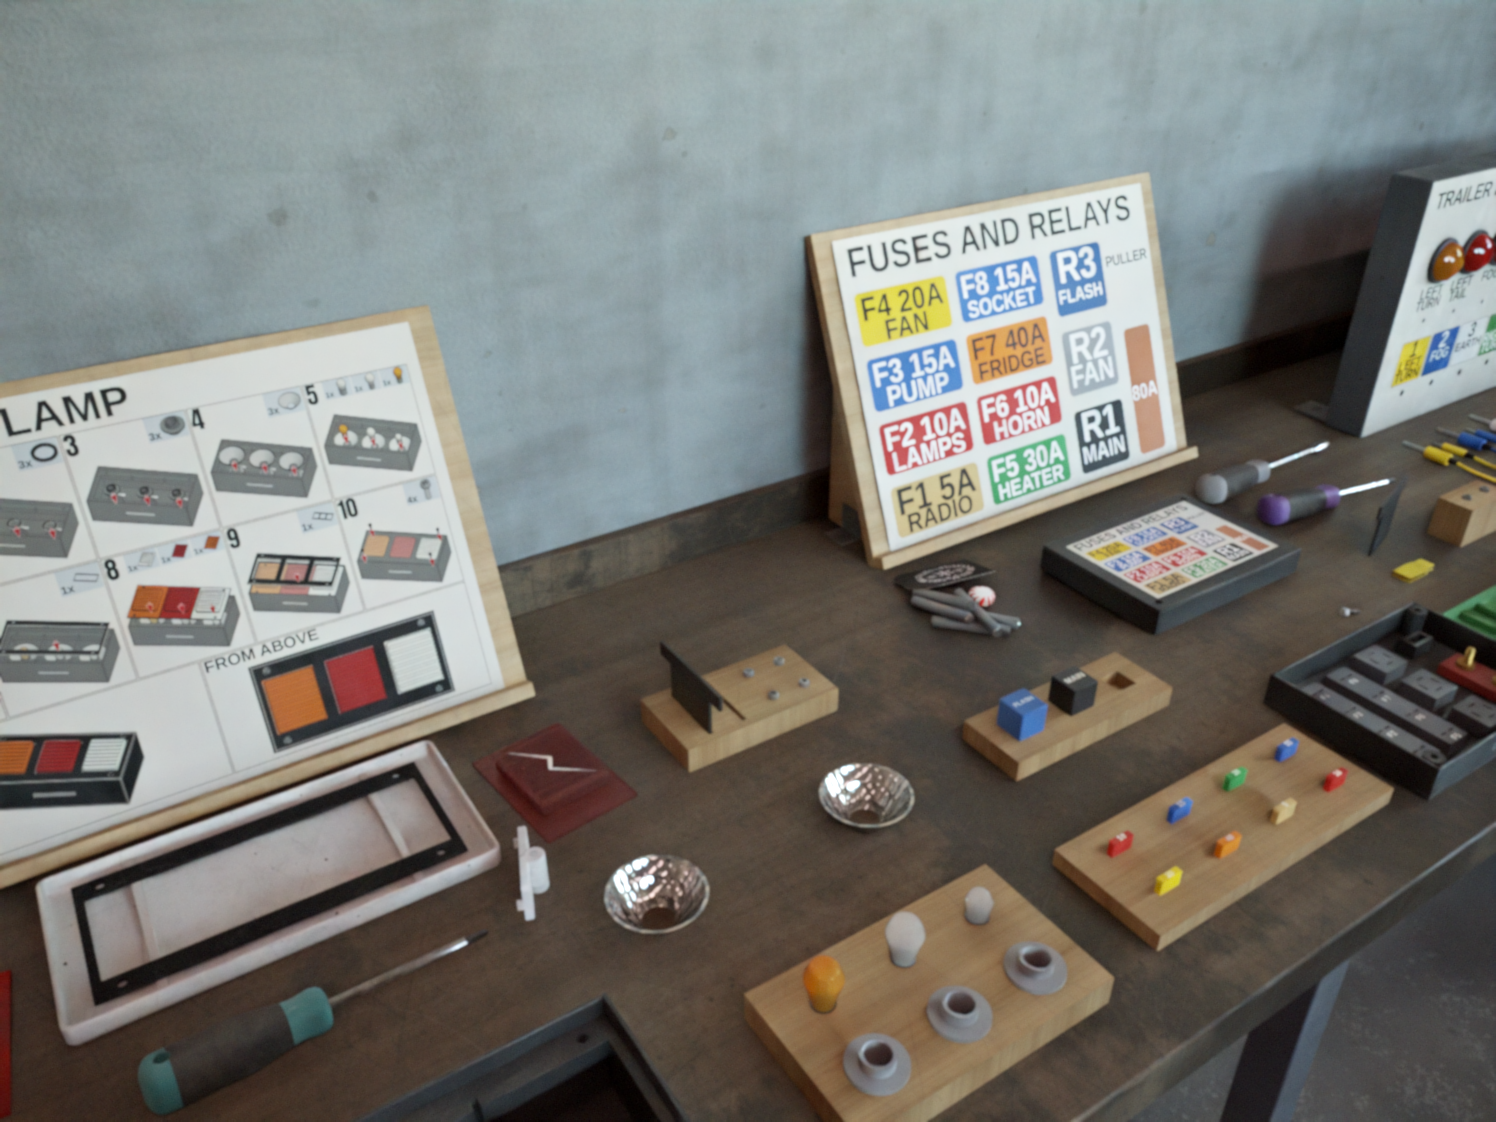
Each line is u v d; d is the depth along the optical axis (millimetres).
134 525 817
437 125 866
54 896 780
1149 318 1308
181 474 830
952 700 964
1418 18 1458
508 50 871
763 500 1181
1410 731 910
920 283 1145
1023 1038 662
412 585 917
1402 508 1248
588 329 1007
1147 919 744
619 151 953
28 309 773
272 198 825
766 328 1110
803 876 796
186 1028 694
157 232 795
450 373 955
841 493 1201
